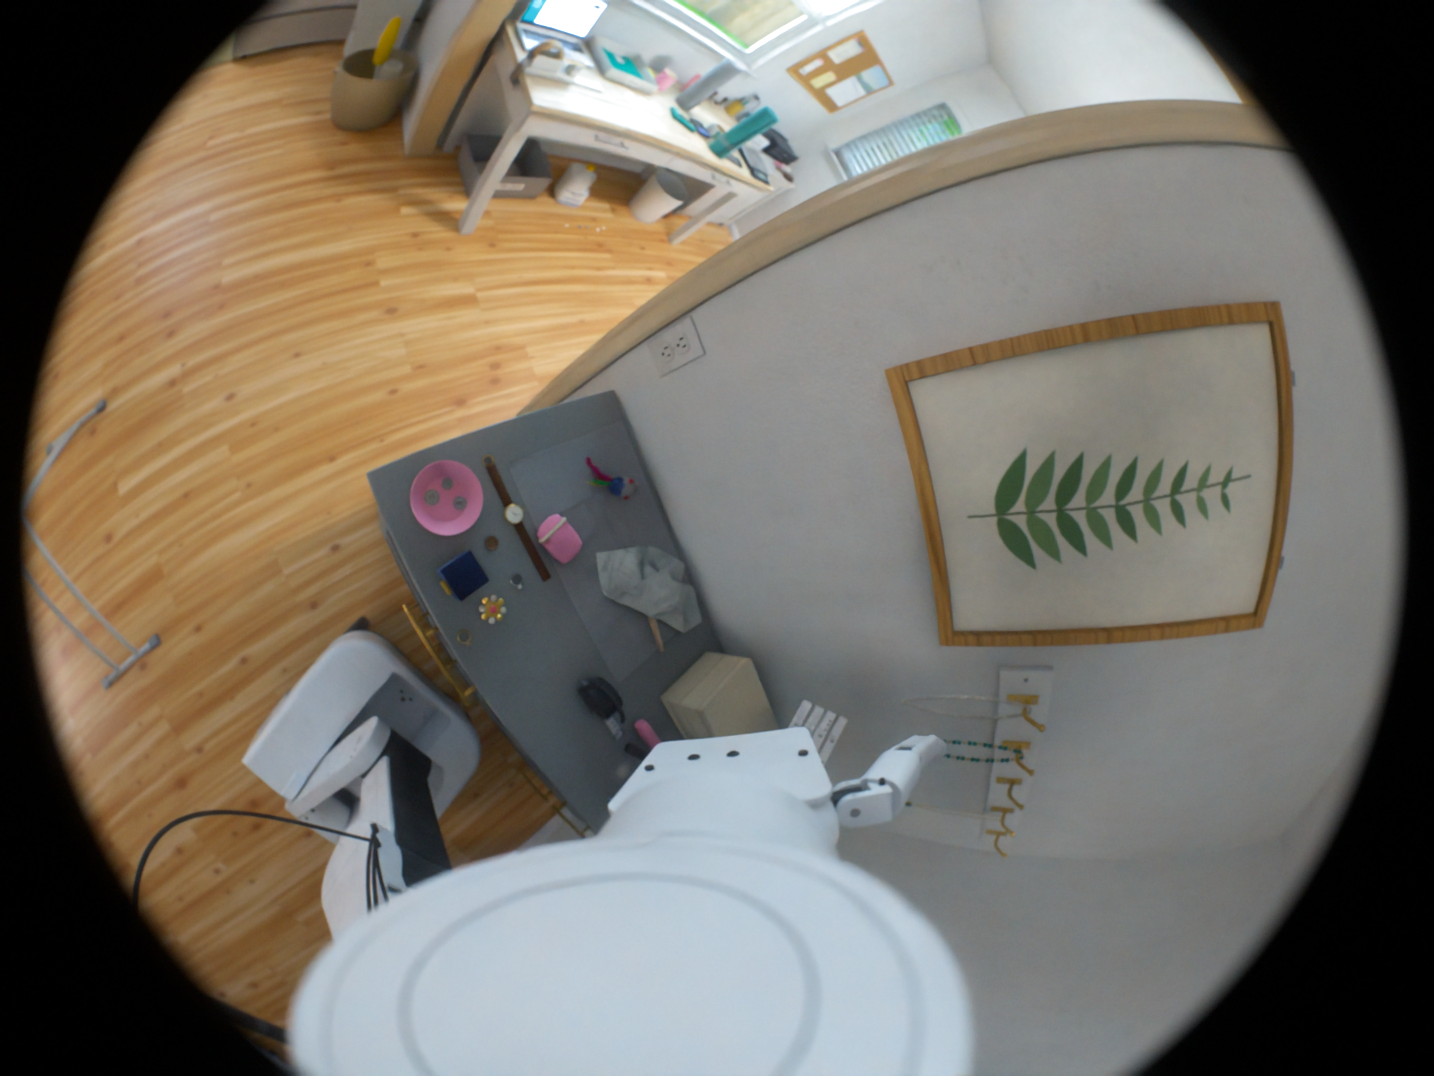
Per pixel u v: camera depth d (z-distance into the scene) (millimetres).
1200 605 252
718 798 80
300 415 787
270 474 714
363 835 255
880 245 372
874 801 111
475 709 1166
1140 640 319
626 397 742
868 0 629
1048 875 499
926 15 639
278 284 642
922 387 416
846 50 1012
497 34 540
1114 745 392
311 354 794
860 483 536
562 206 1542
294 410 769
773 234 430
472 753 835
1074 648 411
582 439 677
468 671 492
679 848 55
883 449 494
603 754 638
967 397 387
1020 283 298
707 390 623
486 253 1269
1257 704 176
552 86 681
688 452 709
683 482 750
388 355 1012
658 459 764
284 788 427
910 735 674
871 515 546
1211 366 173
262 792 511
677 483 761
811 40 950
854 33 875
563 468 645
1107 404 282
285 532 752
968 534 454
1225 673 231
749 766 140
